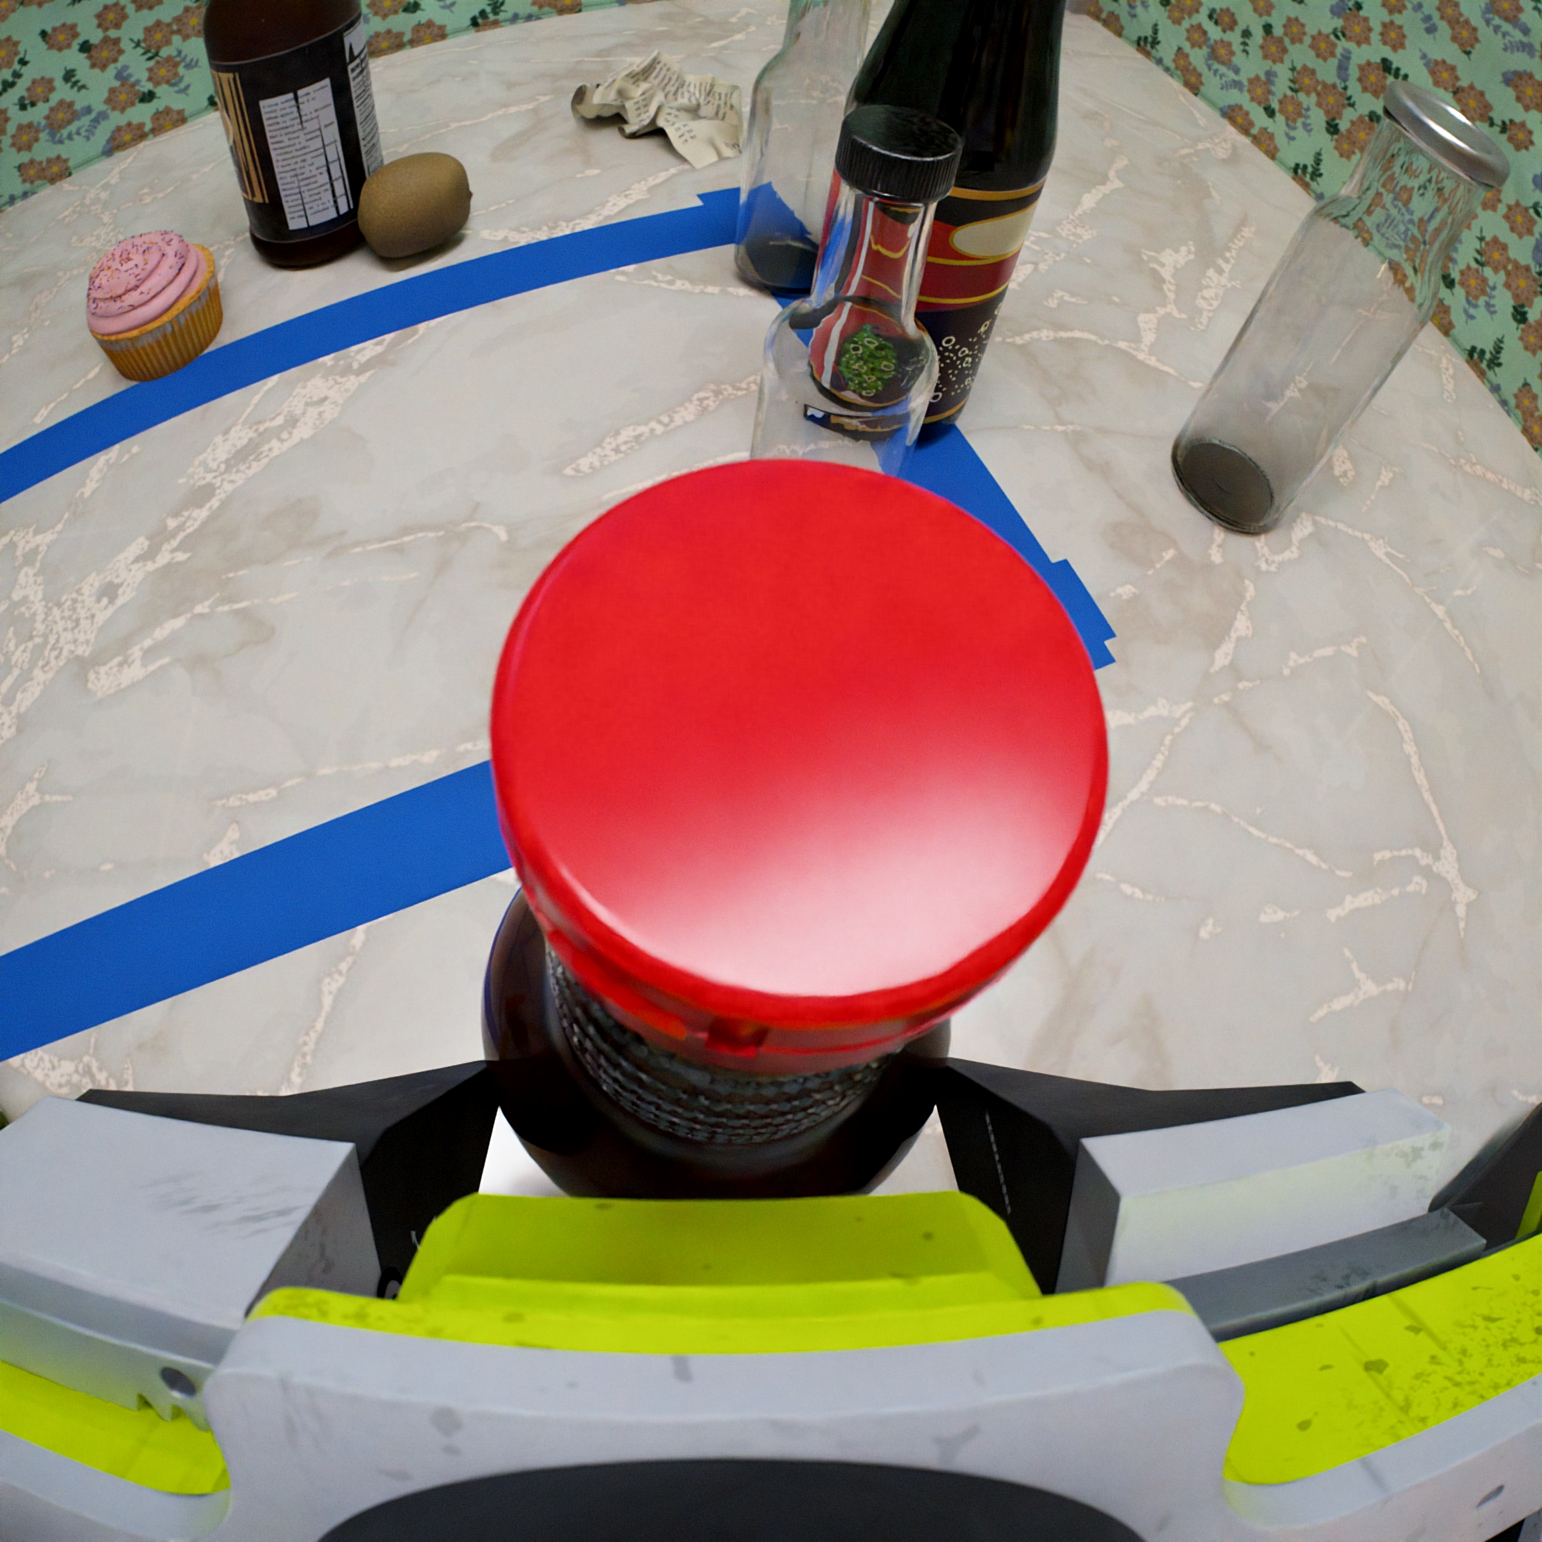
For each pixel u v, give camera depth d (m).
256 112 0.285
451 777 0.284
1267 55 0.457
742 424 0.347
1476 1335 0.057
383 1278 0.082
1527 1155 0.237
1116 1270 0.074
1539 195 0.337
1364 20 0.374
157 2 0.339
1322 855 0.303
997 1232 0.054
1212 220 0.454
